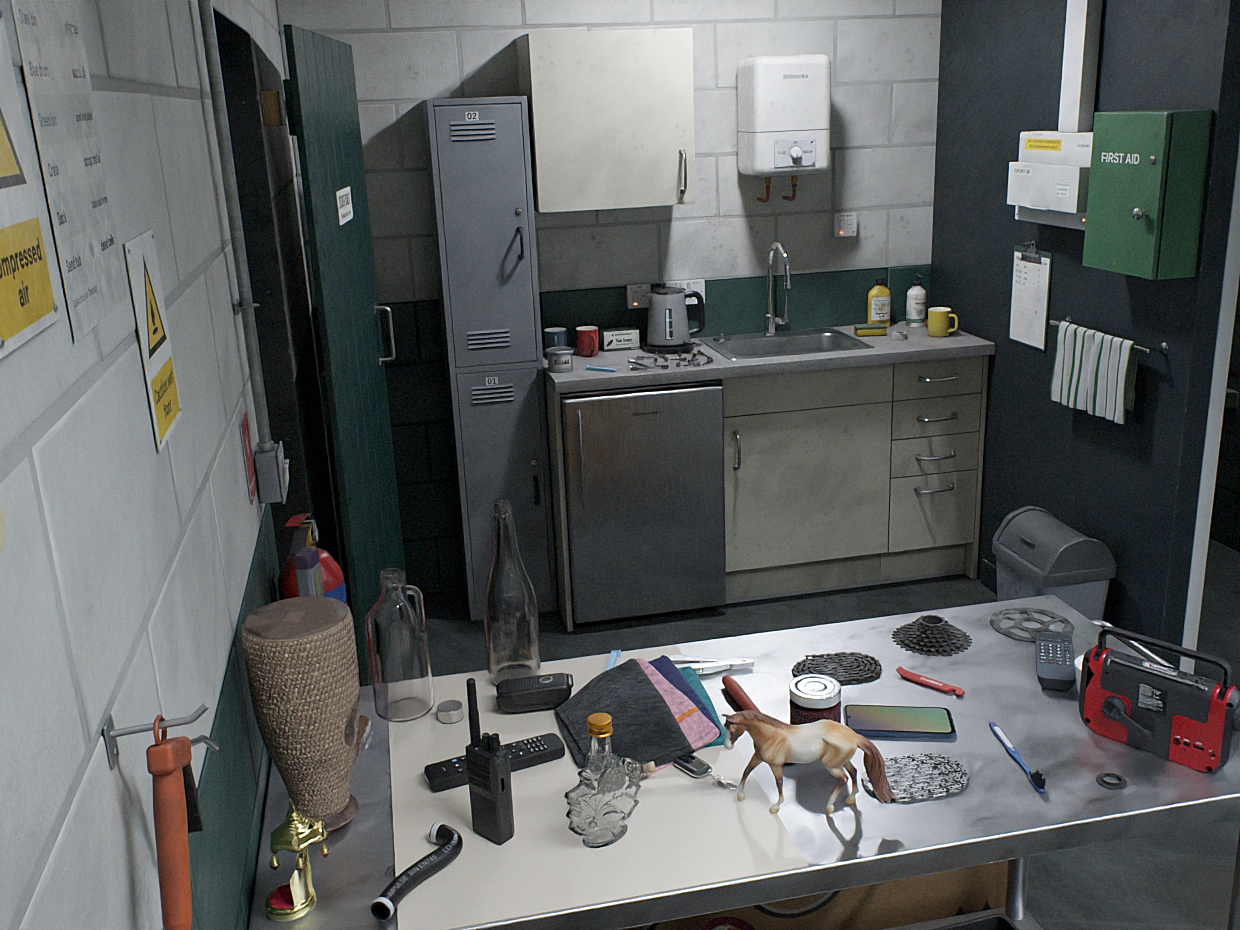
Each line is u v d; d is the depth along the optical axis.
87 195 0.955
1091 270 3.524
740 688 1.834
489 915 1.370
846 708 1.785
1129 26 3.245
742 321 4.434
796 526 4.186
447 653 3.980
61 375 0.833
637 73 3.799
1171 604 3.347
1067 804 1.544
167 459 1.189
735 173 4.269
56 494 0.787
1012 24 3.813
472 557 4.146
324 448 3.926
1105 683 1.679
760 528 4.157
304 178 2.826
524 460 4.086
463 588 4.496
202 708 0.862
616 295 4.301
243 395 1.872
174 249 1.366
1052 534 3.509
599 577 4.032
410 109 3.968
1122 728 1.675
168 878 0.846
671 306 4.112
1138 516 3.419
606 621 4.176
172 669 1.105
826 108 4.019
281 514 3.012
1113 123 3.144
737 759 1.671
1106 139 3.179
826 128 4.039
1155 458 3.317
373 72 3.909
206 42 1.739
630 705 1.719
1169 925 2.567
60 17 0.928
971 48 4.078
